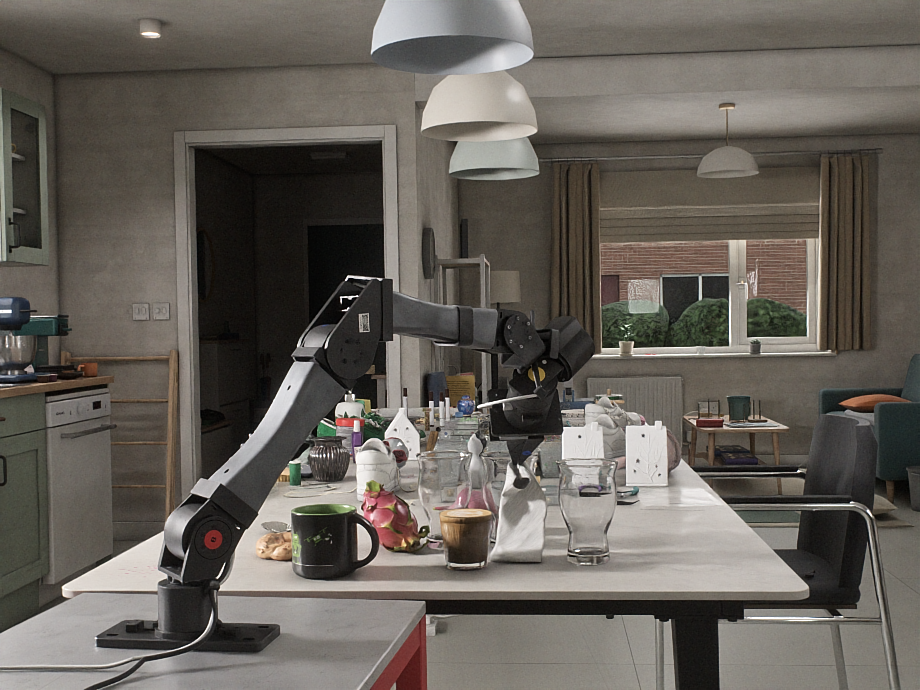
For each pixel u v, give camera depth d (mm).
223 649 1166
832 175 7904
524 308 8284
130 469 5765
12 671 1110
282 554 1626
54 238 5724
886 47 5425
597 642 3790
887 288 8080
